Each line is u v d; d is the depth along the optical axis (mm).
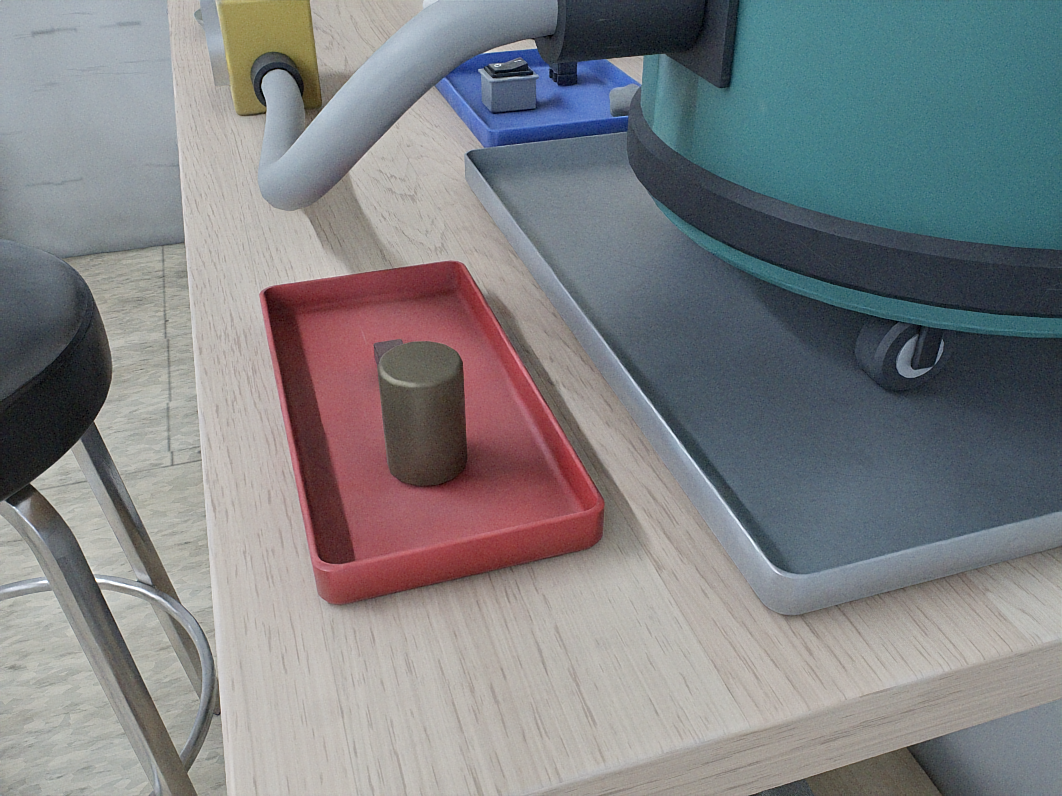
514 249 583
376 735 306
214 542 378
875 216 393
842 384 465
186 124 775
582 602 352
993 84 350
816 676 325
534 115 784
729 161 430
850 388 463
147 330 2276
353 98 413
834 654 333
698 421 441
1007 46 342
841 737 329
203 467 418
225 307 531
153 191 2561
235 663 330
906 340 435
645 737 305
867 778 1104
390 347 467
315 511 388
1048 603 352
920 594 356
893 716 332
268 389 466
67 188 2491
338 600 347
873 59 365
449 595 355
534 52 884
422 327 508
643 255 579
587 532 367
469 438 429
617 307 527
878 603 352
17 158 2416
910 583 354
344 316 517
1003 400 454
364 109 414
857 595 348
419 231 611
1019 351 490
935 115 363
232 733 307
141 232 2610
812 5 371
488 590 357
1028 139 356
